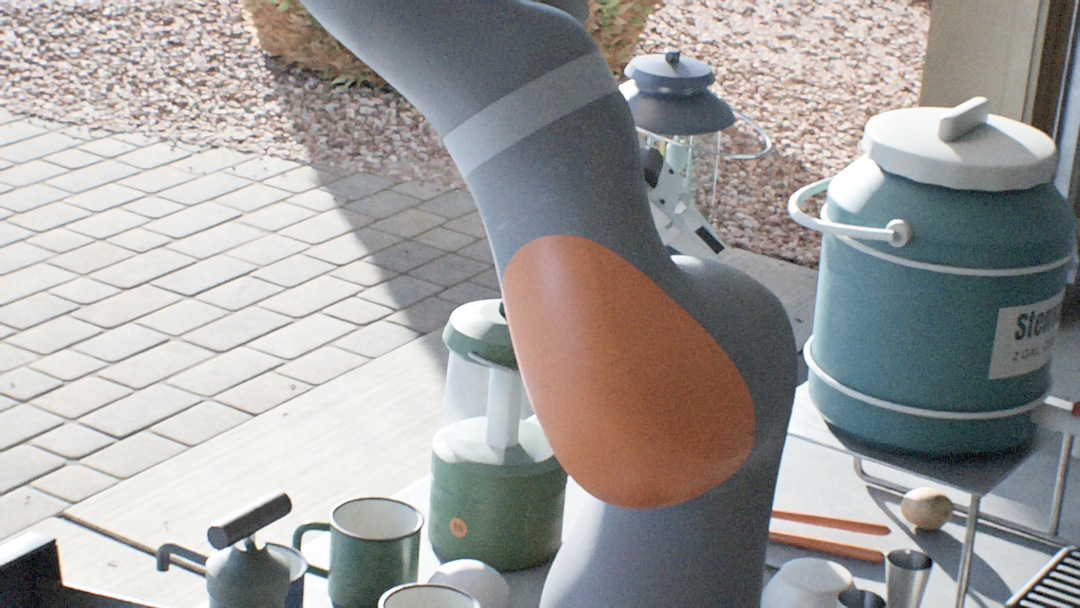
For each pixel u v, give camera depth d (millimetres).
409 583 2189
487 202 1771
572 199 1727
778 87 6588
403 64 1767
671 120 2365
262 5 6308
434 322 4821
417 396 4475
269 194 5464
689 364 1699
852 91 6612
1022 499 4252
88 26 6649
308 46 6306
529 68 1742
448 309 4891
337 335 4723
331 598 2199
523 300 1737
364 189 5543
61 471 4078
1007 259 2153
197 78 6283
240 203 5395
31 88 6074
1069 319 5097
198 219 5275
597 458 1701
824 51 6987
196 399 4391
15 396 4345
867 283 2195
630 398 1683
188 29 6696
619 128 1760
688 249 2250
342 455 4215
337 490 4086
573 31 1775
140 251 5069
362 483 4118
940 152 2164
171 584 3738
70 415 4288
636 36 6611
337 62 6260
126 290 4866
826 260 2253
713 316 1726
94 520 3918
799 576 2209
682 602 1800
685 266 1775
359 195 5502
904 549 2199
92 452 4157
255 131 5885
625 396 1683
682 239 2242
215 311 4791
